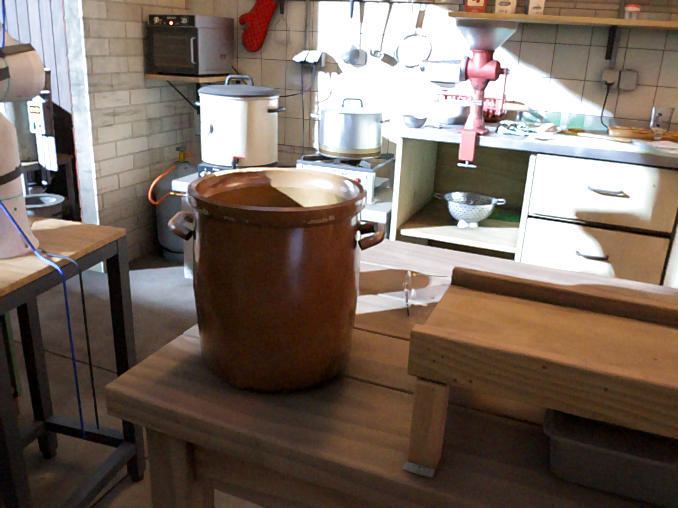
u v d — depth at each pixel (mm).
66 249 1285
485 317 618
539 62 2726
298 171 778
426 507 560
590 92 2681
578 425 653
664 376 518
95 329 2506
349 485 588
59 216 3403
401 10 2894
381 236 679
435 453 569
